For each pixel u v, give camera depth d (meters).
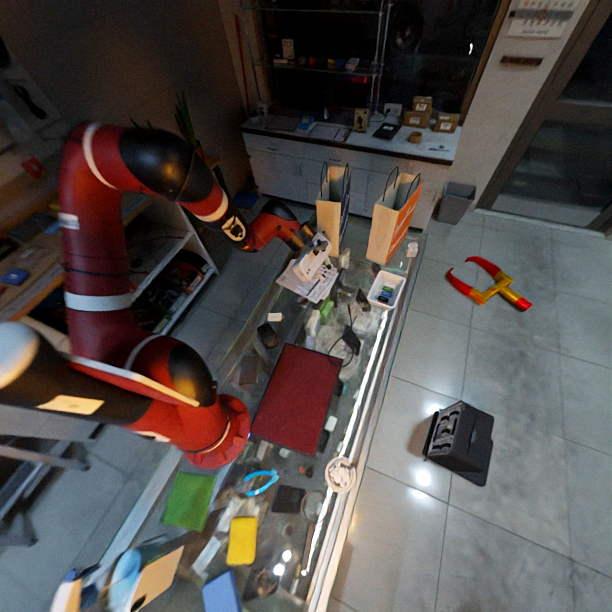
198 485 0.707
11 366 0.249
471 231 2.483
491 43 1.728
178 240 1.879
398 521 1.392
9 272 1.216
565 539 1.323
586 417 1.610
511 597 1.228
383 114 2.254
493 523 1.369
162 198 1.713
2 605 1.295
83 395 0.322
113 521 1.450
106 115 1.597
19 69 1.208
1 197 1.299
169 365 0.497
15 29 1.181
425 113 2.029
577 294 2.069
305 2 1.785
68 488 1.542
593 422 1.593
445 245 2.406
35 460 1.424
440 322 1.996
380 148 1.982
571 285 2.115
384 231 0.945
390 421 1.650
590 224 2.375
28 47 1.232
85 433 1.581
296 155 2.295
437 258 2.330
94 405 0.342
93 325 0.511
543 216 2.469
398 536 1.360
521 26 1.582
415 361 1.845
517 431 1.586
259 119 2.245
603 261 2.225
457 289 2.143
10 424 1.211
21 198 1.365
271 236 0.849
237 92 2.509
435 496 1.440
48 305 1.512
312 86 2.202
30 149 1.320
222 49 2.210
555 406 1.650
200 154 2.078
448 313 2.034
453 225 2.536
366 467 1.527
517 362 1.806
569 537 1.326
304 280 0.898
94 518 1.461
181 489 0.700
